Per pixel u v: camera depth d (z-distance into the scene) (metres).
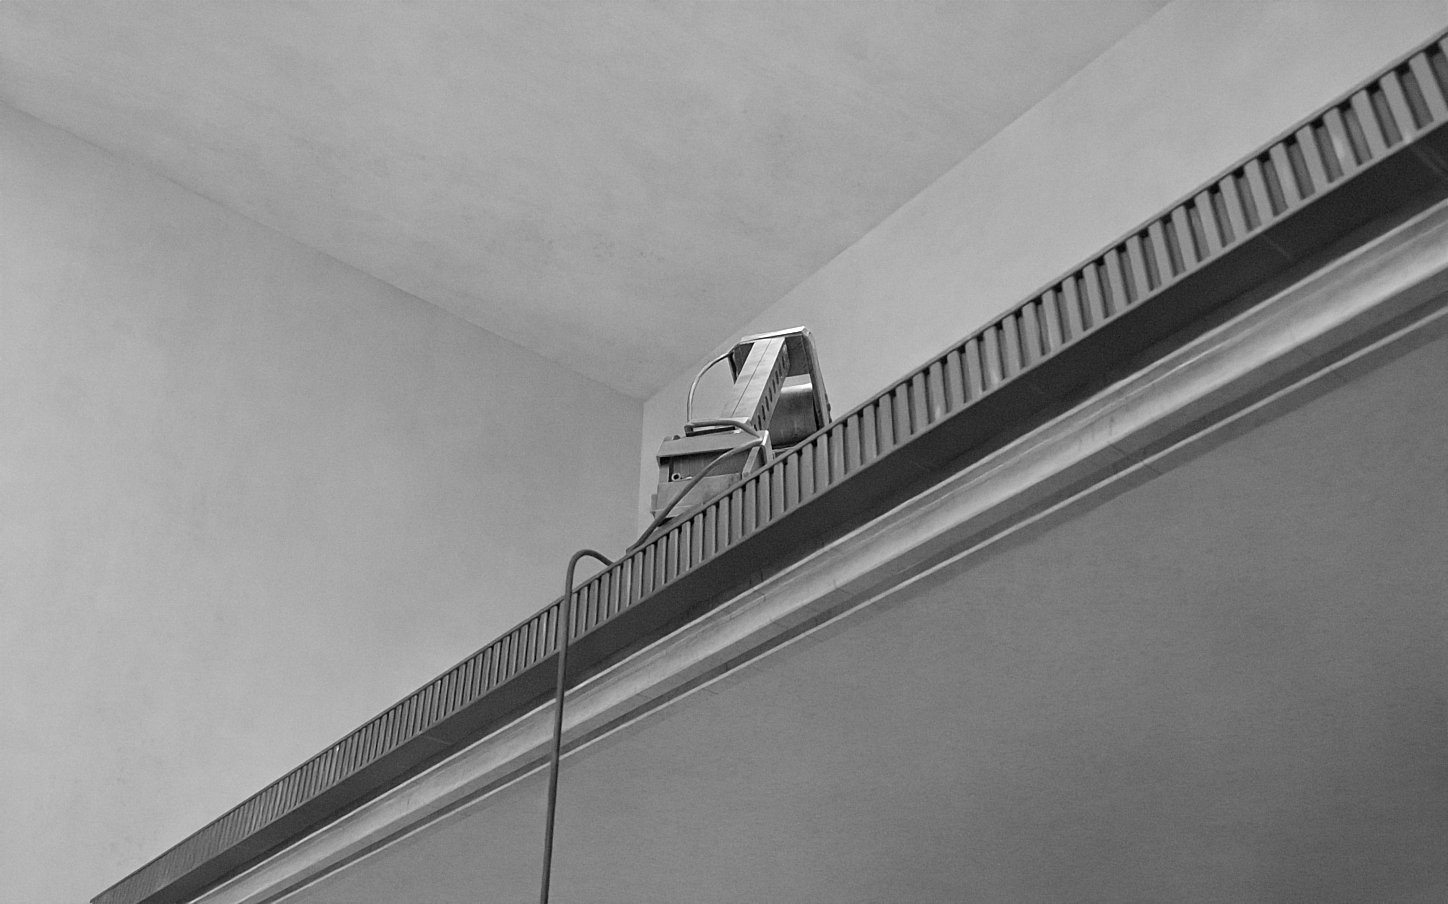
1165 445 0.656
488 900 1.466
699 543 0.825
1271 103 2.453
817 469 0.762
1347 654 0.943
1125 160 2.702
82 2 2.784
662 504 1.022
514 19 2.813
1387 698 1.005
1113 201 2.687
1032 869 1.362
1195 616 0.896
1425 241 0.552
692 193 3.231
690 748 1.096
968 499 0.710
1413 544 0.815
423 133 3.078
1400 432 0.717
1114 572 0.847
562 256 3.419
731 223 3.316
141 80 2.954
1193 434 0.645
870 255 3.295
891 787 1.168
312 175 3.189
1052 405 0.687
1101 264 0.645
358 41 2.863
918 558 0.742
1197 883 1.398
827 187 3.212
